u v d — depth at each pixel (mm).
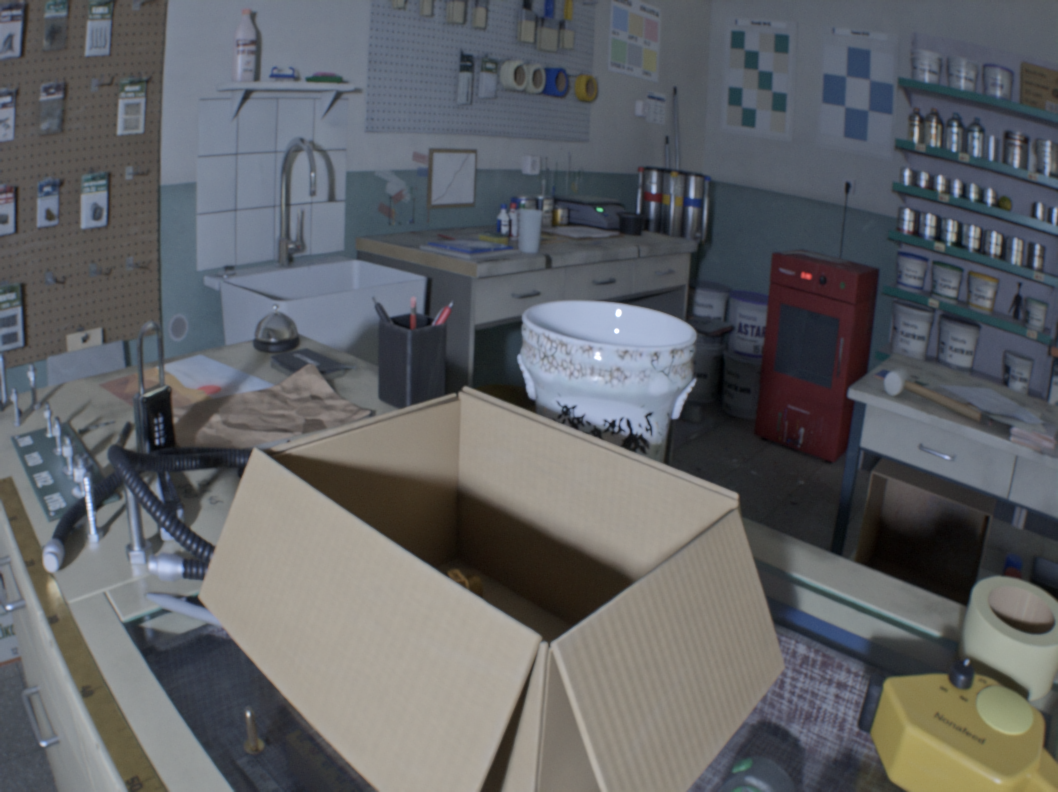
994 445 1679
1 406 878
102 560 599
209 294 2263
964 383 2134
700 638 400
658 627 379
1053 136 2921
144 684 466
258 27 2173
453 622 351
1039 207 2821
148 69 1897
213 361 1150
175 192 2092
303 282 2399
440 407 612
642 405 655
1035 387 3221
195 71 2043
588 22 3382
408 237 2703
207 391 1021
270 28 2208
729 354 4270
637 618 370
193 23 1993
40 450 777
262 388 1049
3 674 1710
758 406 3931
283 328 1218
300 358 1137
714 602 418
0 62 1517
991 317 3085
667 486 502
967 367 3295
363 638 377
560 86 3240
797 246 4164
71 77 1709
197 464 758
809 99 3942
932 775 393
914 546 2240
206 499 732
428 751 333
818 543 2914
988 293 3123
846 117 3788
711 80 4358
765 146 4195
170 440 811
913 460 1876
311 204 2496
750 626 437
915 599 632
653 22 3811
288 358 1134
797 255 3754
